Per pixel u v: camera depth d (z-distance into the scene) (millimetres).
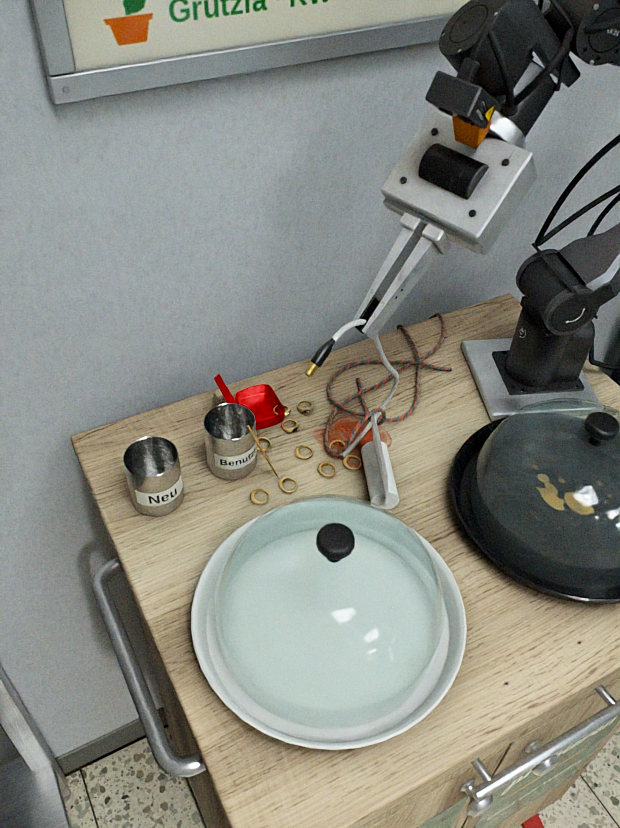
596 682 662
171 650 663
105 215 742
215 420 802
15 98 631
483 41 569
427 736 617
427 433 862
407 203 652
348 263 945
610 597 710
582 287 791
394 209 674
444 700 639
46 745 1320
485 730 622
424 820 858
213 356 939
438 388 916
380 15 732
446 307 1100
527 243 1093
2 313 758
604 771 1518
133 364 885
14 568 1020
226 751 603
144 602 696
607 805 1473
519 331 869
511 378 909
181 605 695
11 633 1111
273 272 895
